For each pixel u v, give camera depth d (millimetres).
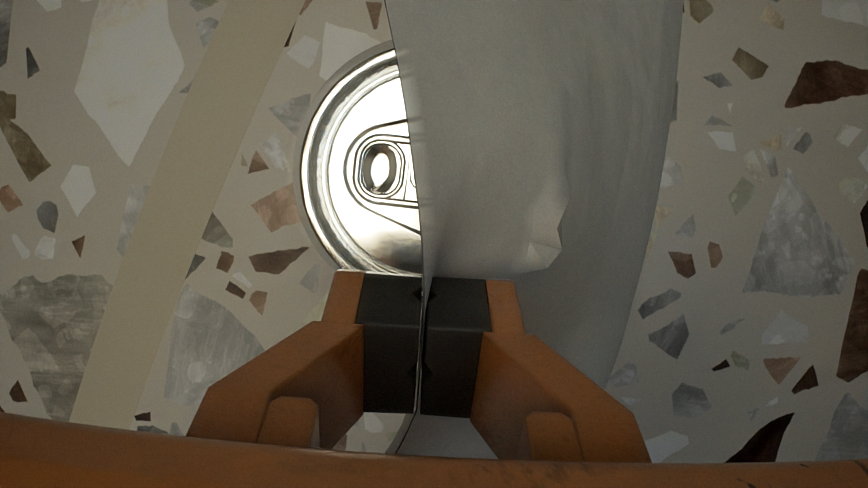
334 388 80
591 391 71
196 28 269
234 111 274
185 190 280
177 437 52
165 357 293
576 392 71
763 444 292
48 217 284
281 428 62
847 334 283
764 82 266
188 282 287
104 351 294
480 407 87
